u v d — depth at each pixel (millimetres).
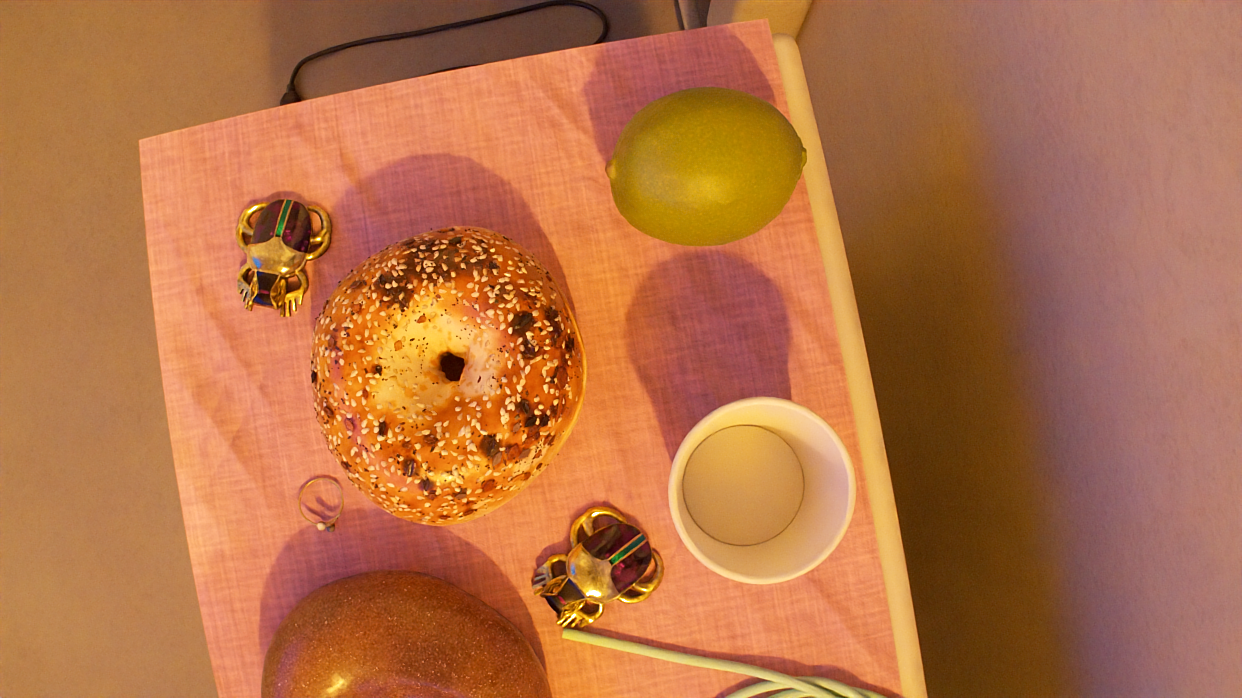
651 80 428
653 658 402
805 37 786
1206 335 319
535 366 368
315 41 1082
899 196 637
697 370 415
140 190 1062
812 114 431
